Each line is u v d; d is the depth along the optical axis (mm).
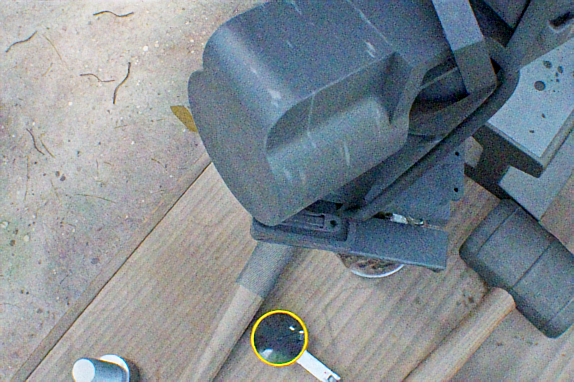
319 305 470
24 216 1436
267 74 180
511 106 400
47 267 1389
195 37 1532
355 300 468
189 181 515
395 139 217
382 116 207
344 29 190
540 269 406
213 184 511
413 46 188
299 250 485
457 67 207
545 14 171
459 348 416
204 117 223
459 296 459
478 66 189
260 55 182
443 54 191
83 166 1458
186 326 477
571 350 436
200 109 222
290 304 473
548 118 394
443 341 425
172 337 475
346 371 452
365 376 449
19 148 1497
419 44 189
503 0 169
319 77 180
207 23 1541
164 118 1470
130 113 1486
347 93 191
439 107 236
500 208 424
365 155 211
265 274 458
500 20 198
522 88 403
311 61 183
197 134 1446
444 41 190
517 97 401
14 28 1620
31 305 1364
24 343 1338
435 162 260
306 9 192
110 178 1439
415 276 468
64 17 1607
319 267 479
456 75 216
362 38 189
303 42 186
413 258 327
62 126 1500
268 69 180
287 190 198
